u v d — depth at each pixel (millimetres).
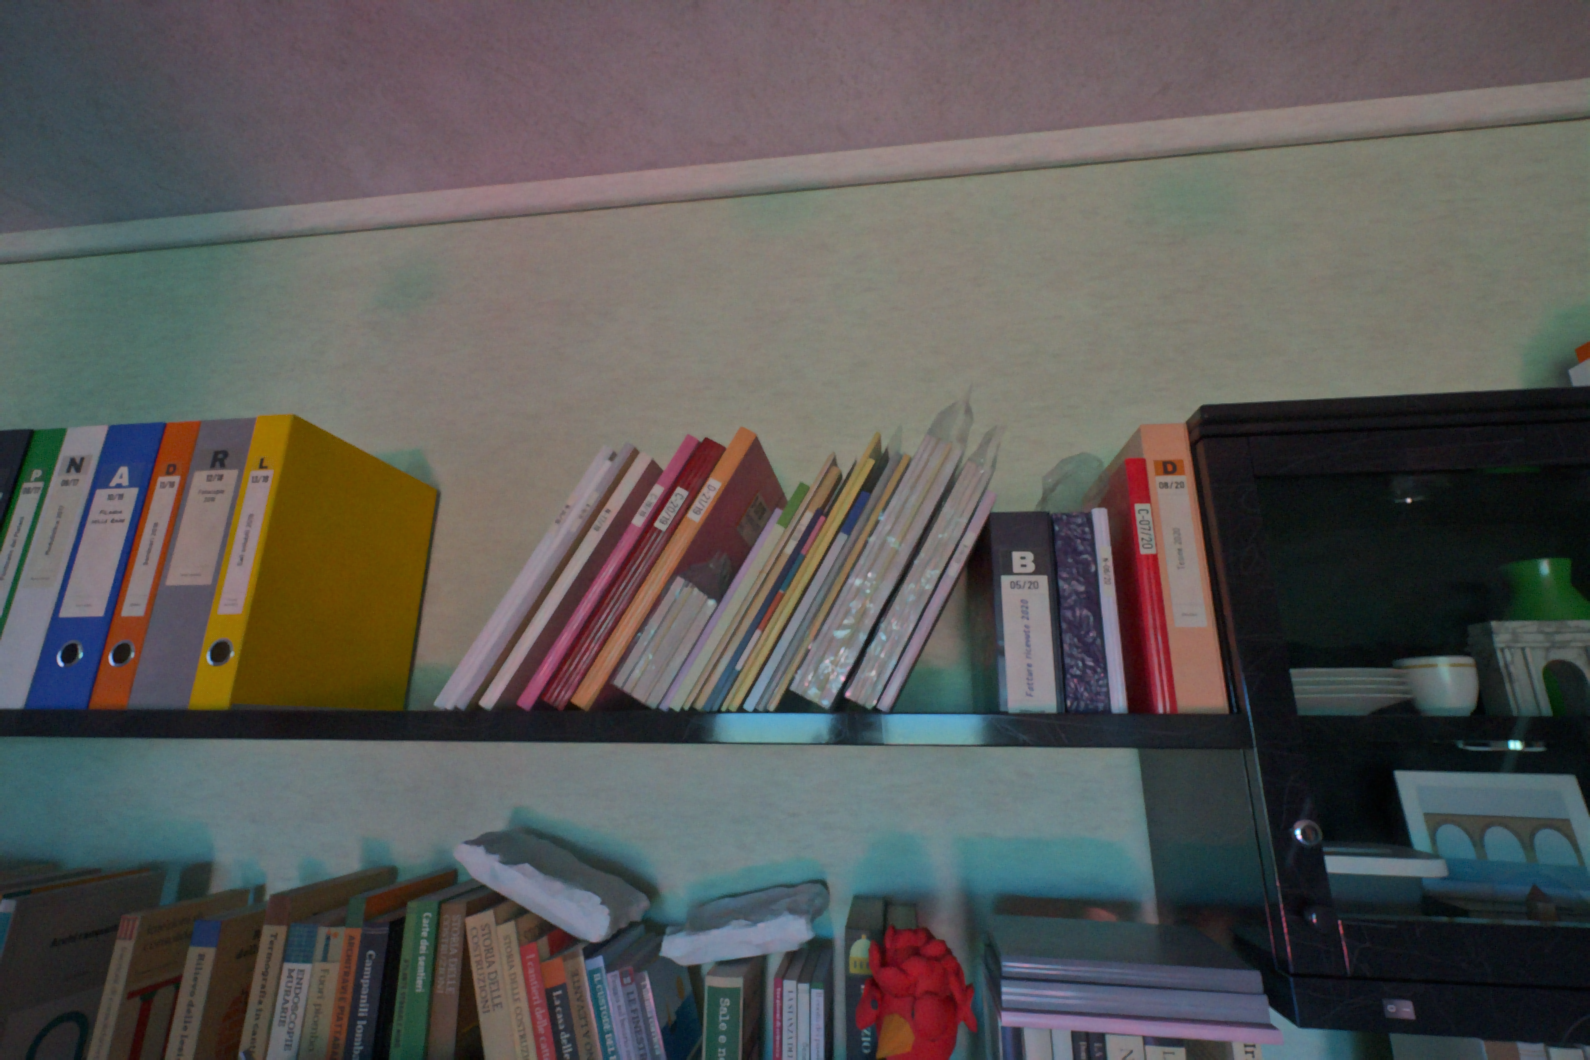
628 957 778
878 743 646
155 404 1273
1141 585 680
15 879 876
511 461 1144
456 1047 754
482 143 1192
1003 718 638
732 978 729
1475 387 976
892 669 730
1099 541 703
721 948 773
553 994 747
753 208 1219
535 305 1223
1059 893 873
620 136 1176
